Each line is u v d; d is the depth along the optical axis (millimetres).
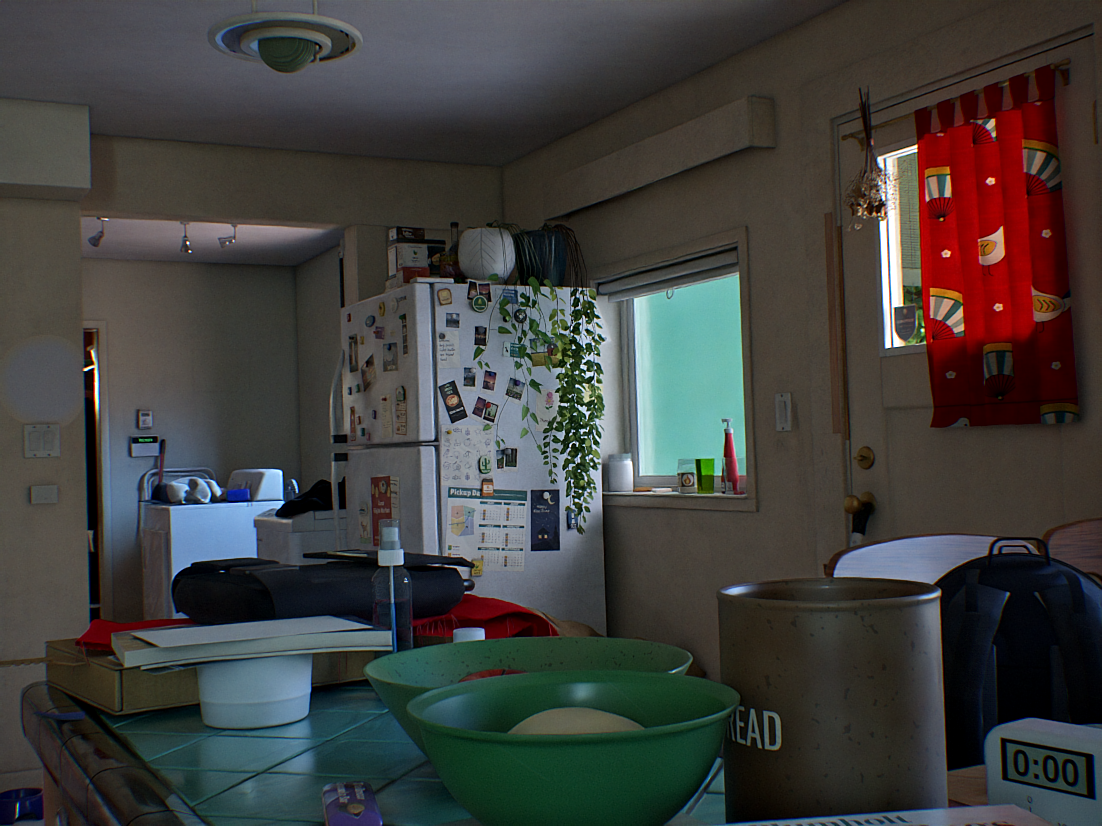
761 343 3972
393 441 4573
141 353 7728
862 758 693
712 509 4194
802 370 3802
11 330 4483
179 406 7819
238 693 1130
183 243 6441
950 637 1775
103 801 916
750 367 4009
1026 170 2980
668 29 3792
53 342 4545
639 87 4392
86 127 4385
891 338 3511
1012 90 3046
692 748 648
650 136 4507
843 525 3630
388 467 4617
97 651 1289
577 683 788
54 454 4527
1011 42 3076
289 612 1290
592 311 4613
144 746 1080
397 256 4751
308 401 7993
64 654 1317
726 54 4053
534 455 4570
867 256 3552
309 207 5144
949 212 3245
